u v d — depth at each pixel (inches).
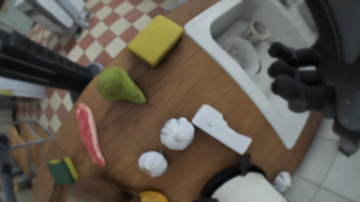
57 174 7.28
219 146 9.25
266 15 13.29
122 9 46.45
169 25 8.40
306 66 2.54
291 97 2.24
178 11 9.86
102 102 9.06
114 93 7.35
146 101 9.23
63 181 7.27
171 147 7.71
